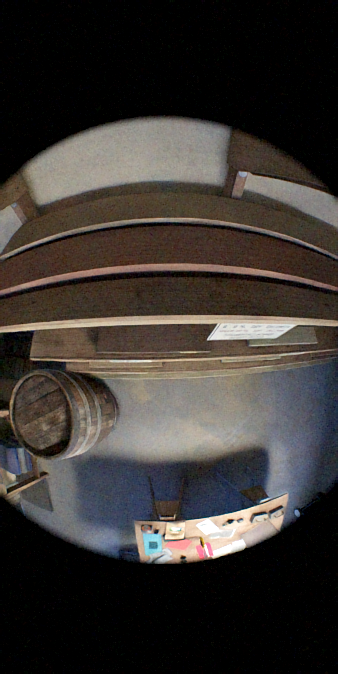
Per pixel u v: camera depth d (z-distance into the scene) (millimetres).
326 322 313
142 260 313
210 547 535
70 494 1222
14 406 772
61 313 305
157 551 535
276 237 365
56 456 663
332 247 363
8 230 491
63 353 668
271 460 1358
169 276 351
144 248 326
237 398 1628
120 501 1240
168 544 568
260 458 1382
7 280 320
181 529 624
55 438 725
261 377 1692
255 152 184
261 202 484
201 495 1269
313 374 1669
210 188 468
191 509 1203
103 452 1448
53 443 714
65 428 750
